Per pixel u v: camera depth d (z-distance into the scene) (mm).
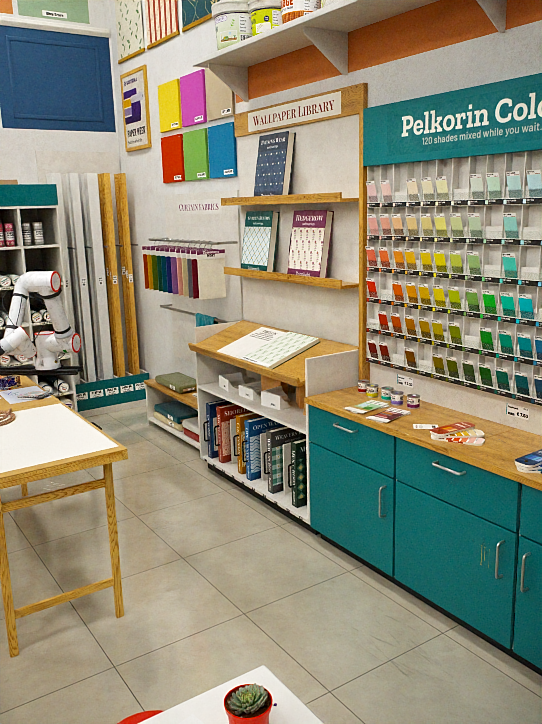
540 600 2430
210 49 4535
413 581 2981
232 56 3893
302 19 3212
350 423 3189
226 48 3791
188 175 5000
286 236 4091
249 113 4206
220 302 4887
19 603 3134
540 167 2623
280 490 4024
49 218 5477
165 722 1733
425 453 2804
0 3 5342
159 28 5071
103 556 3532
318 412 3390
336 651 2732
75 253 5766
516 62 2668
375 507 3125
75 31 5669
